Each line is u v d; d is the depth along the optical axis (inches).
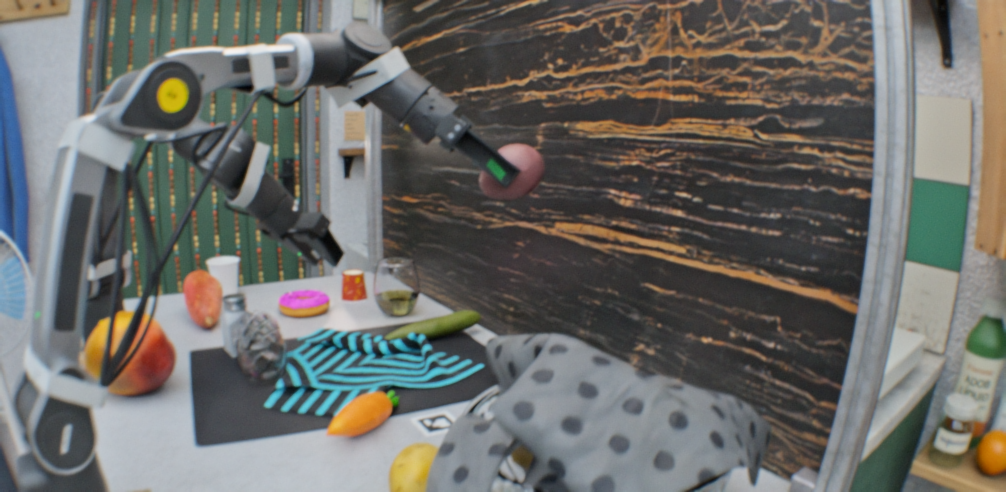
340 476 21.95
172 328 38.07
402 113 23.62
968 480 22.70
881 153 15.61
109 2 59.89
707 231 23.90
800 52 18.75
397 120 24.06
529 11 32.70
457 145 23.61
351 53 22.49
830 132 18.25
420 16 44.91
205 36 68.78
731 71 21.70
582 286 31.45
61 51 52.55
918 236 31.85
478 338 38.93
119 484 18.79
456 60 40.58
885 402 25.19
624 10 26.30
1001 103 19.83
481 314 41.05
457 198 42.34
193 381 29.47
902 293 33.25
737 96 21.65
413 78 23.54
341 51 21.88
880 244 16.21
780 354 21.07
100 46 59.82
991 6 19.11
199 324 37.65
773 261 21.12
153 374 26.07
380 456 23.76
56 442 12.66
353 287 46.28
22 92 50.62
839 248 18.49
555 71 31.40
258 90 19.07
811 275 19.64
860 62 16.65
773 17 19.45
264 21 72.82
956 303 29.73
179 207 71.58
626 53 26.65
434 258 46.53
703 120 23.35
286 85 21.18
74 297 13.91
